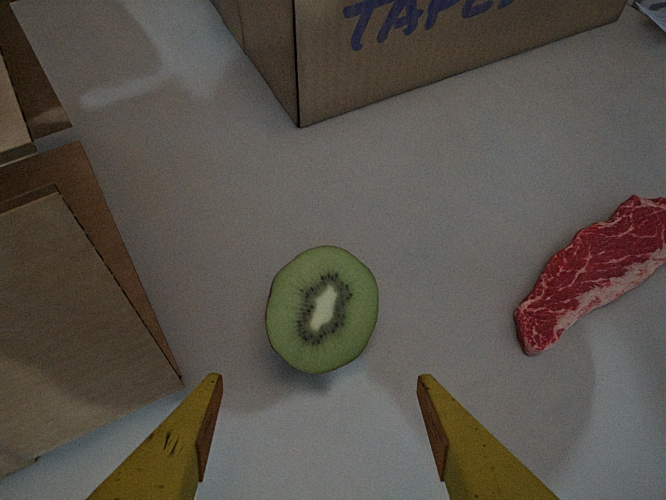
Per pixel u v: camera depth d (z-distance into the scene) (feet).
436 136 1.139
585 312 0.865
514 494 0.436
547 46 1.327
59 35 1.343
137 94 1.212
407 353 0.856
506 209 1.026
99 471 0.750
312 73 1.036
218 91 1.218
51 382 0.597
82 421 0.704
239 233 0.990
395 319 0.891
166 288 0.922
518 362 0.848
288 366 0.843
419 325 0.885
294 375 0.834
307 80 1.044
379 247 0.974
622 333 0.878
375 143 1.125
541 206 1.031
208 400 0.572
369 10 0.980
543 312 0.865
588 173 1.081
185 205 1.027
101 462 0.757
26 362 0.545
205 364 0.843
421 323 0.887
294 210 1.021
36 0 1.436
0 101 0.415
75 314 0.529
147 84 1.232
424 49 1.128
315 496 0.734
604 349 0.861
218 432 0.783
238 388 0.822
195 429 0.519
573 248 0.936
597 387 0.825
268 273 0.941
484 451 0.492
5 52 0.915
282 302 0.760
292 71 1.024
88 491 0.735
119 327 0.585
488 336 0.874
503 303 0.909
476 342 0.868
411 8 1.023
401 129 1.150
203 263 0.952
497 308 0.903
